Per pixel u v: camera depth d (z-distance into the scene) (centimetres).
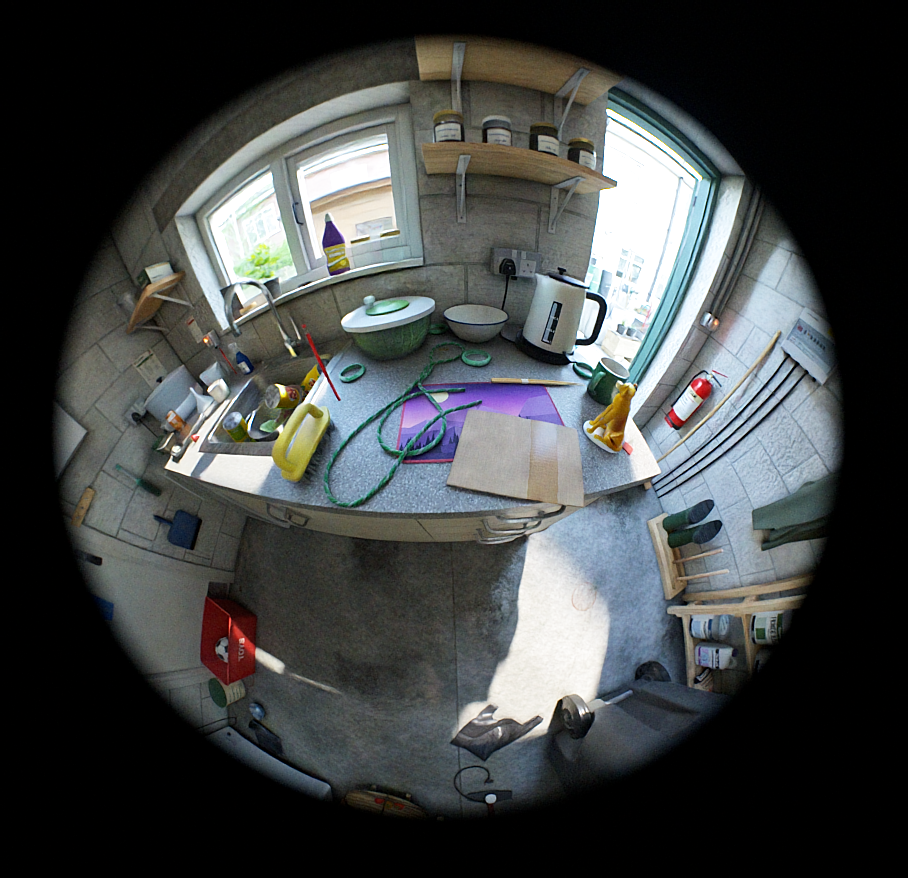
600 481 25.6
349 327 38.5
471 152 14.6
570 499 24.1
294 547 91.0
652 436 107.1
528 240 39.6
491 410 35.9
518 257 41.3
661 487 92.7
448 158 17.0
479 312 56.7
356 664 48.9
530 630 61.9
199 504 58.5
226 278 37.3
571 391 39.3
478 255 45.1
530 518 33.2
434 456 30.3
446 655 56.6
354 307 56.1
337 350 56.9
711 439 52.6
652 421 106.6
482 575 85.7
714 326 36.9
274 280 42.4
